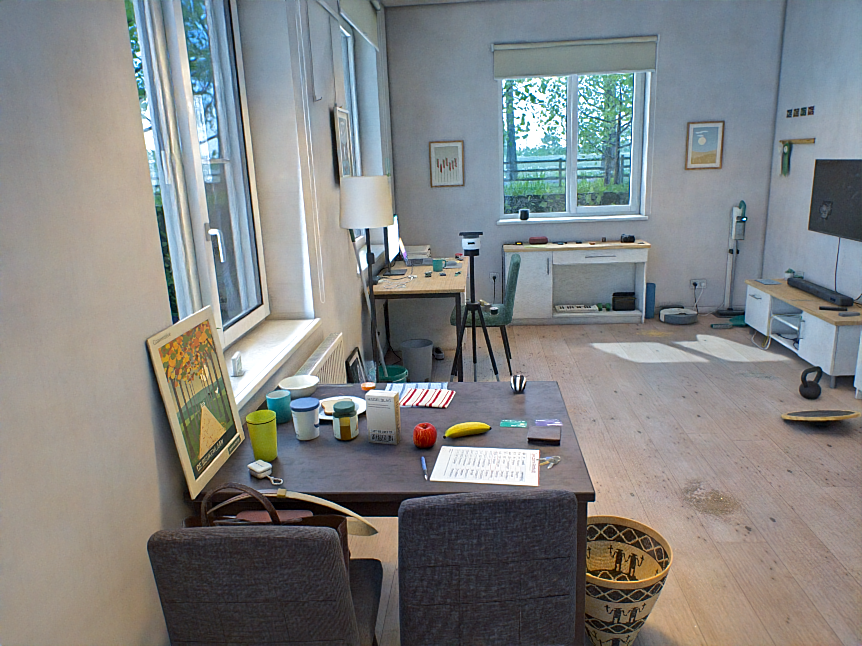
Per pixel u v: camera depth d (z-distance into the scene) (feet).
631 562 7.231
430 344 15.313
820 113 16.493
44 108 4.024
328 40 11.762
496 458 6.027
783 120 18.504
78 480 4.278
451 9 18.858
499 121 20.177
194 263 7.897
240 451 6.414
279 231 10.012
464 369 16.133
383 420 6.379
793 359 15.829
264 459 6.131
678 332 18.570
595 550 7.358
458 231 20.526
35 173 3.929
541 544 4.713
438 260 16.179
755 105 18.928
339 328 12.144
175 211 7.553
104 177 4.650
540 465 5.861
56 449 4.066
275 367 8.071
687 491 9.956
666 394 13.925
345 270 12.791
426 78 19.403
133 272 5.009
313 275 10.355
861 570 7.958
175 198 7.523
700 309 20.586
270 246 10.084
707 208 19.783
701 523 9.097
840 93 15.563
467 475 5.728
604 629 6.630
